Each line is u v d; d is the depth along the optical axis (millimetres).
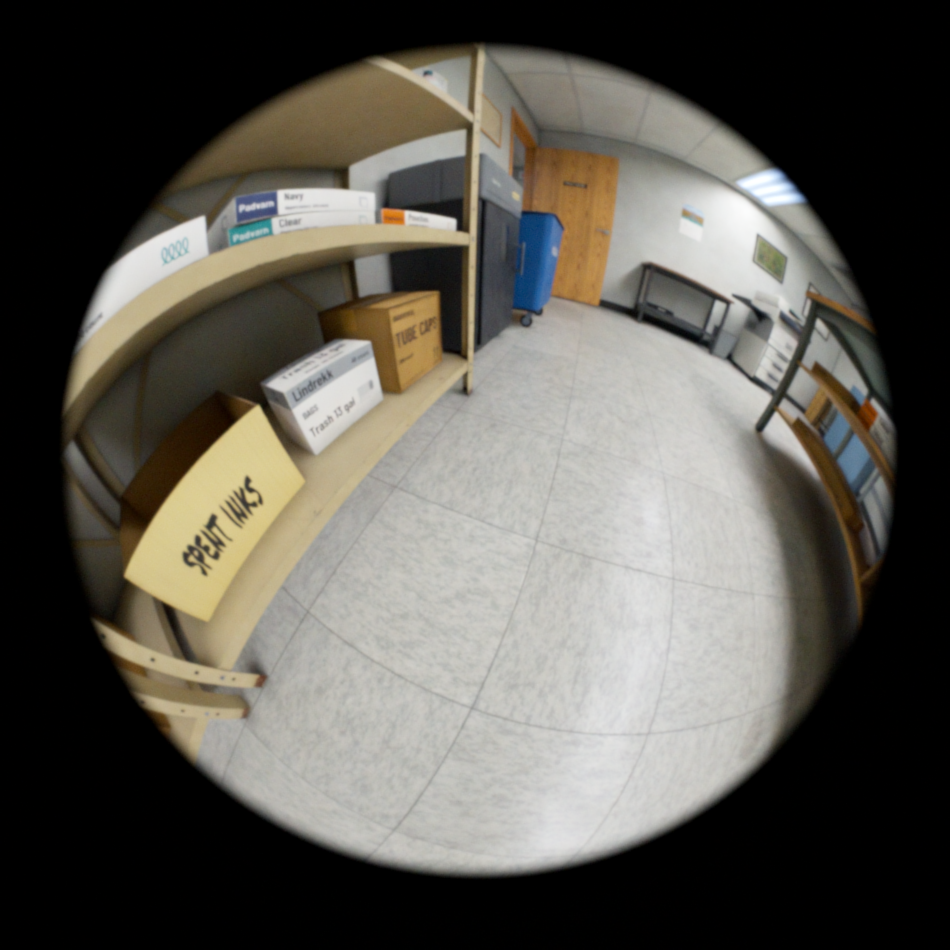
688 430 694
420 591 352
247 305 345
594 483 517
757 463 592
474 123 173
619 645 280
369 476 513
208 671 94
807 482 511
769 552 334
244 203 64
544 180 1469
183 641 150
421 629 309
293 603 303
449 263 653
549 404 732
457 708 225
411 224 286
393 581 360
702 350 1867
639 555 392
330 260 343
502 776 140
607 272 2147
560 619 322
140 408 155
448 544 413
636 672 241
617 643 283
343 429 434
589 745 165
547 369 914
